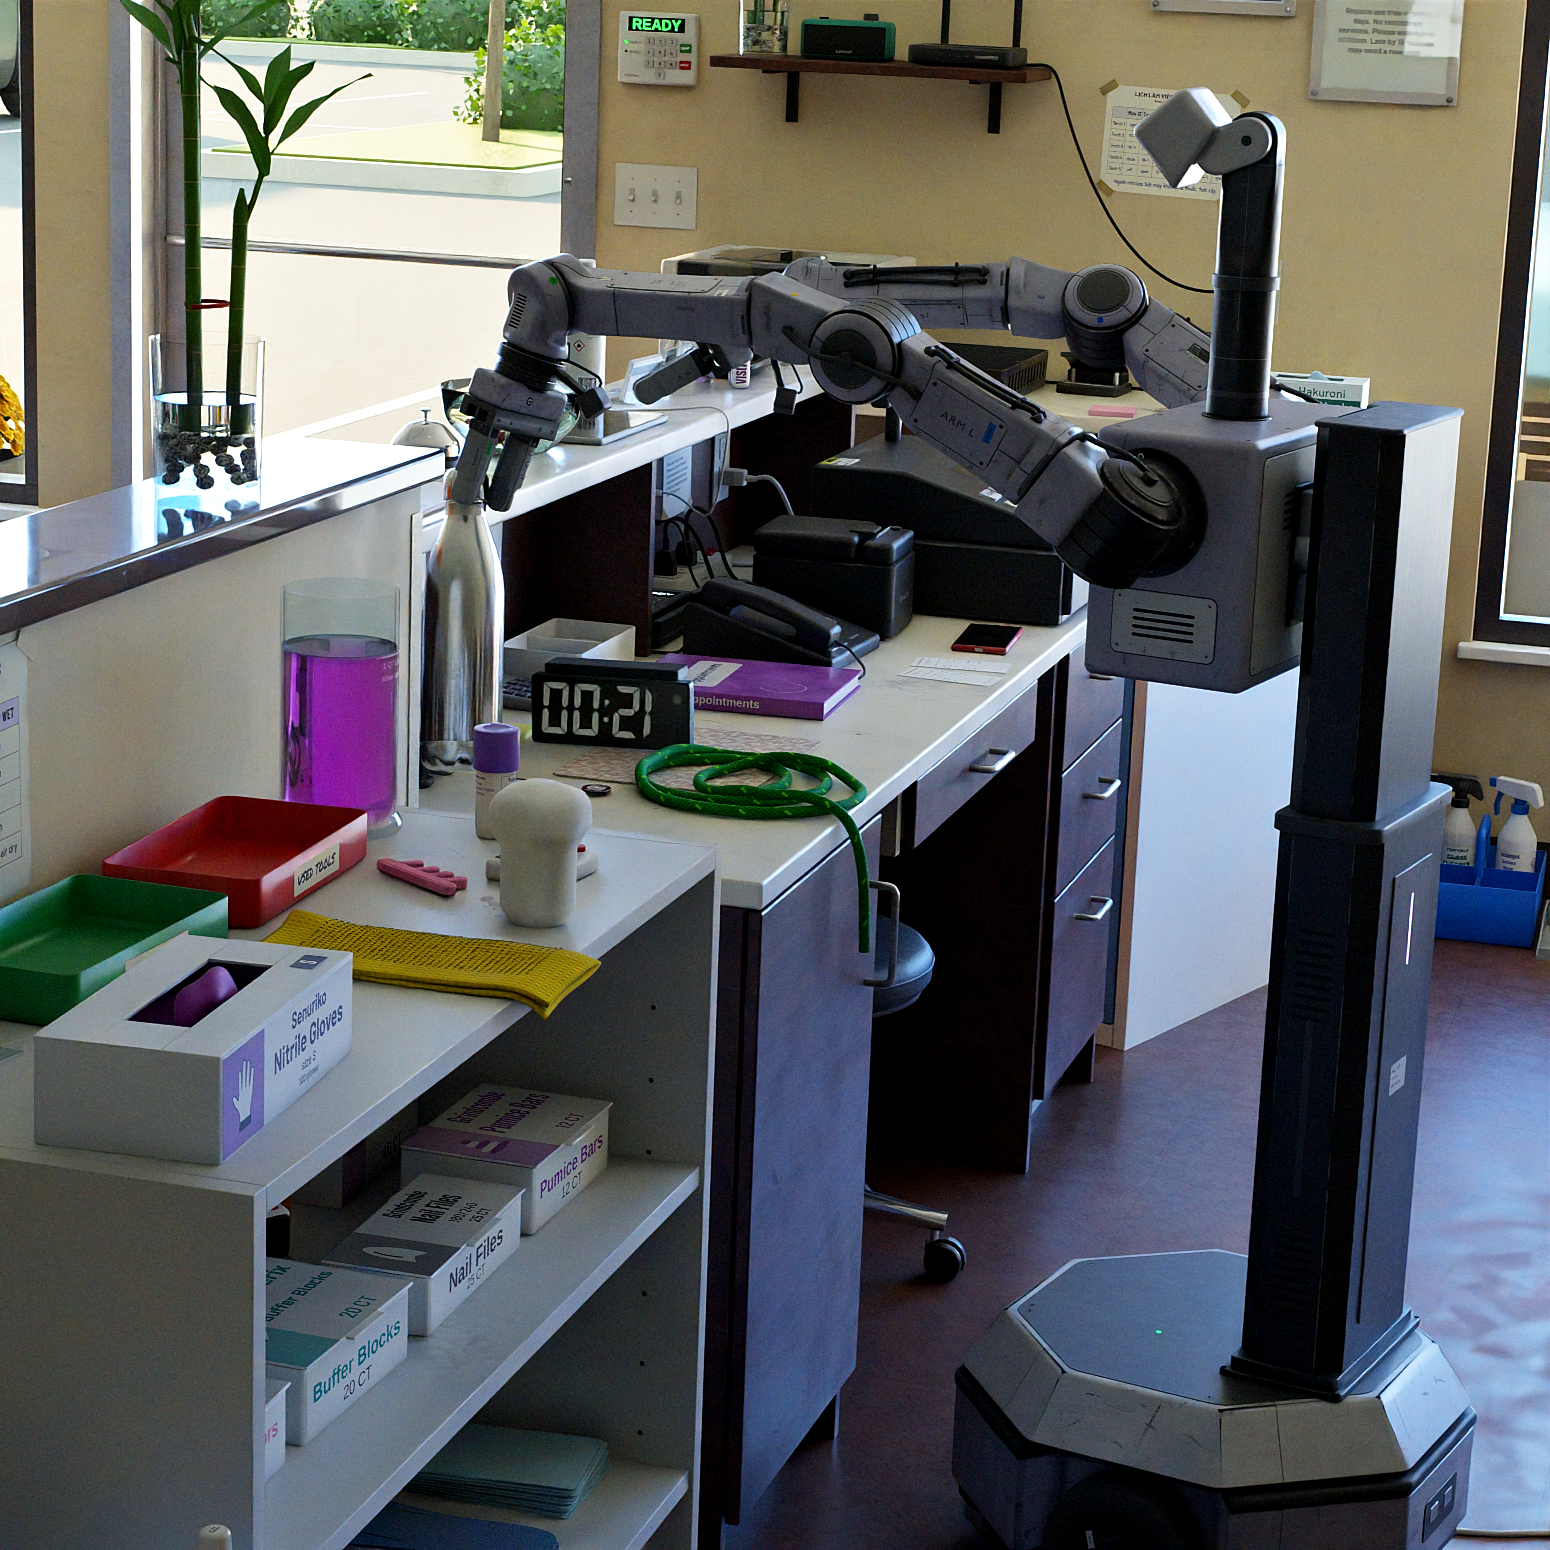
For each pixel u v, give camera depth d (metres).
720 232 6.589
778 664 4.327
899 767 3.921
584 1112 2.936
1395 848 3.468
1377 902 3.450
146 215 6.985
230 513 2.901
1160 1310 3.755
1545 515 6.323
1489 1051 5.499
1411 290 6.238
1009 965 4.824
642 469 4.390
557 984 2.533
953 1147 4.905
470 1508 2.971
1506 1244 4.688
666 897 2.816
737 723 4.103
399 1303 2.551
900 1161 4.912
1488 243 6.181
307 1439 2.428
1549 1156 5.034
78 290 7.005
